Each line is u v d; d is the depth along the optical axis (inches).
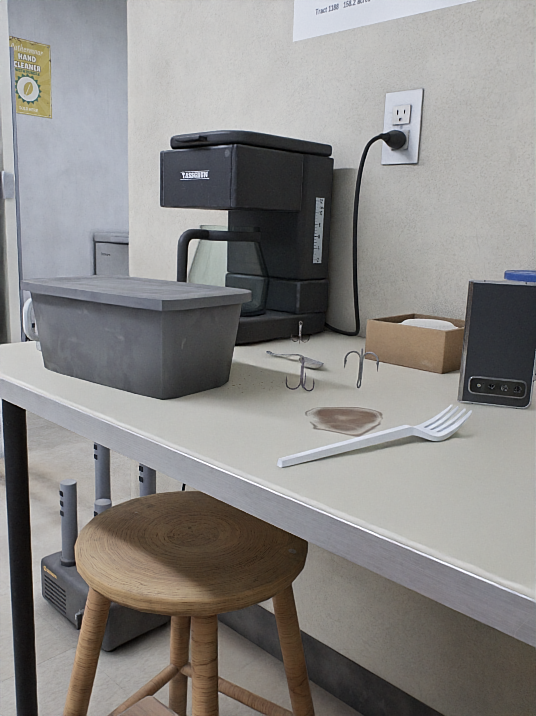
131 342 28.18
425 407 28.43
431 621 45.21
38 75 155.17
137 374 28.47
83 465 99.80
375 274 45.03
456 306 41.06
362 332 46.38
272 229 44.87
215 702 32.36
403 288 43.60
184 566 33.42
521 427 25.98
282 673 54.92
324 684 53.10
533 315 27.75
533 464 21.85
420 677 46.44
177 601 30.71
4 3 91.45
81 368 30.91
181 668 46.09
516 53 36.65
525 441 24.24
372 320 37.84
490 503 18.58
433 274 41.92
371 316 45.68
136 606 31.13
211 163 39.59
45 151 159.57
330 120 46.13
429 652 45.64
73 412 27.15
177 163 41.82
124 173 176.20
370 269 45.27
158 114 59.43
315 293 45.19
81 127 165.22
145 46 59.57
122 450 24.84
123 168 175.73
